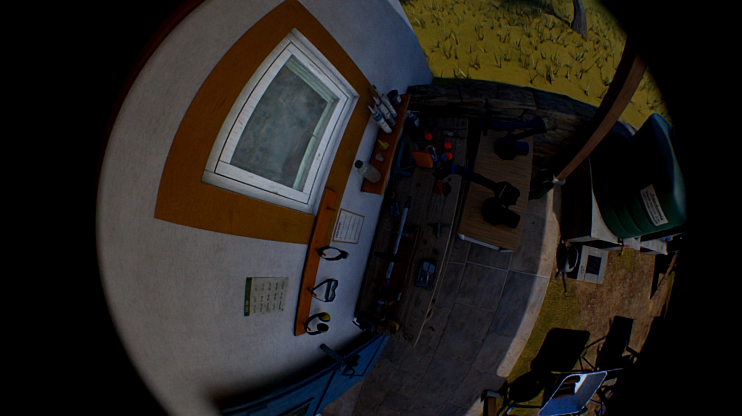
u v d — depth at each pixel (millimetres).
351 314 1367
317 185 918
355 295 1375
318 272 977
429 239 1257
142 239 171
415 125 1430
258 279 633
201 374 261
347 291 1267
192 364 242
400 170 1445
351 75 862
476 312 1618
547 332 1155
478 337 1526
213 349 376
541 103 884
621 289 686
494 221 1130
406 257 1282
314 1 432
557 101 802
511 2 1826
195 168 347
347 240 1167
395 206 1412
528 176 1065
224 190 466
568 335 990
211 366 332
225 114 392
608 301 781
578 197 1083
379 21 877
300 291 854
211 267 436
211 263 437
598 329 750
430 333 1777
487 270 1678
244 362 510
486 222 1163
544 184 1333
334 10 556
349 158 1036
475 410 1176
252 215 588
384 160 1158
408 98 1192
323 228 936
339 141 947
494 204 1088
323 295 1038
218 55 258
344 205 1086
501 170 1173
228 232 500
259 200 611
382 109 1034
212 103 331
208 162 409
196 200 370
